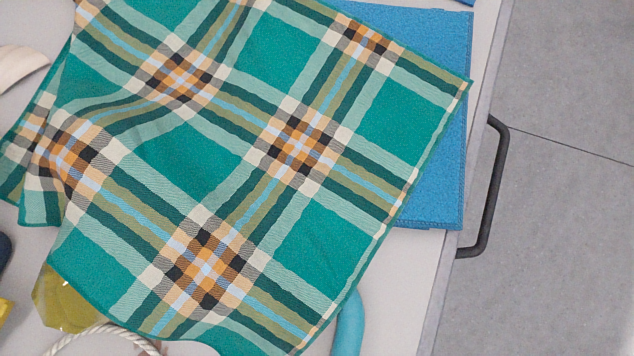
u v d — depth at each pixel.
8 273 0.311
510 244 0.991
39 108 0.336
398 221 0.299
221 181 0.299
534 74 1.080
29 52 0.344
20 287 0.309
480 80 0.337
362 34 0.331
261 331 0.273
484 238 0.322
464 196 0.316
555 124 1.051
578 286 0.969
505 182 1.023
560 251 0.986
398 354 0.295
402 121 0.317
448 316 0.960
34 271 0.311
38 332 0.302
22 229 0.317
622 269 0.975
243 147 0.313
